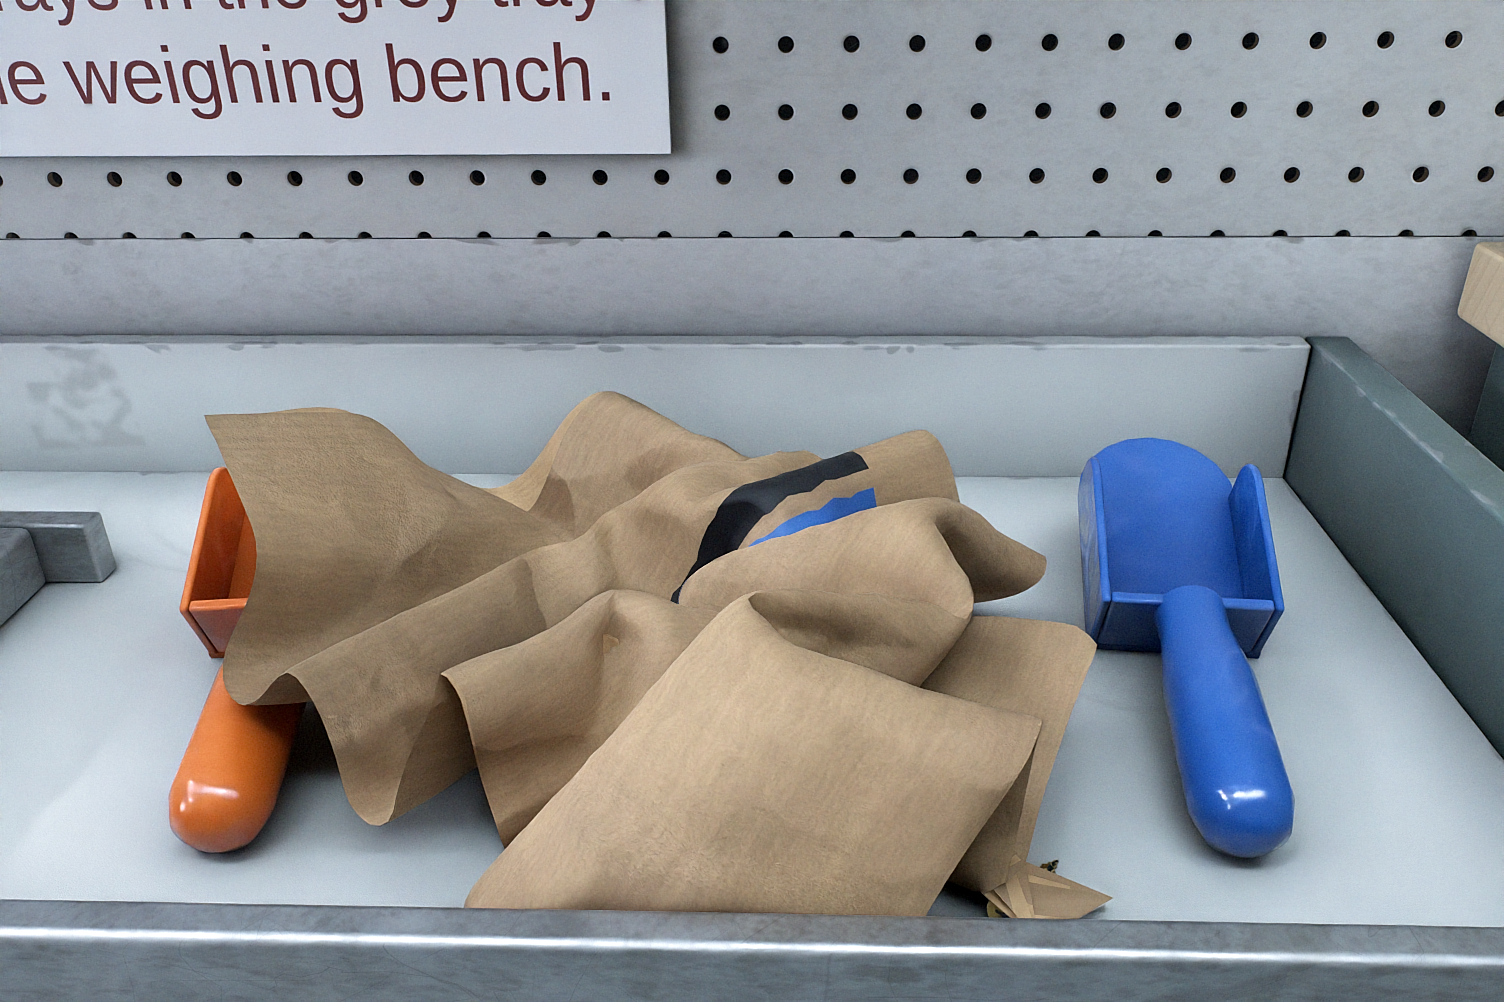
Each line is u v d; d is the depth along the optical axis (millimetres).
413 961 258
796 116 473
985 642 352
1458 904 307
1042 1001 257
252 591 335
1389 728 369
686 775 265
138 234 505
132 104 475
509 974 258
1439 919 303
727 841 264
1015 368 501
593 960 255
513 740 309
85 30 462
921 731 265
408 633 340
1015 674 338
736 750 264
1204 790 315
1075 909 296
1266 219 485
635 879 265
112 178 494
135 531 489
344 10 456
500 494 473
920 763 266
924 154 478
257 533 337
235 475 347
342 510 364
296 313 519
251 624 339
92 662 408
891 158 479
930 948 253
